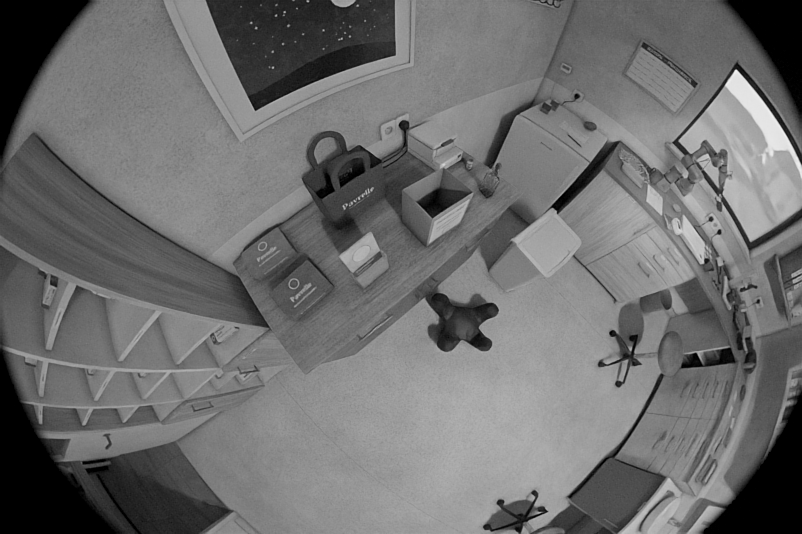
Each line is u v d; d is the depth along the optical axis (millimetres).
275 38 315
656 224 931
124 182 281
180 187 427
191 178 438
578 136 1189
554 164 1268
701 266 785
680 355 844
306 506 933
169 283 387
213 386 832
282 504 910
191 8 130
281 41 330
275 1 232
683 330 1214
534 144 1281
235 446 1095
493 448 1191
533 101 1523
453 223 771
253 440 1143
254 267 698
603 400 1272
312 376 1389
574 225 1504
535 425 1245
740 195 540
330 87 528
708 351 852
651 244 1026
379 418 1292
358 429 1254
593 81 1021
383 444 1214
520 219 1900
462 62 754
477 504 982
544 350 1471
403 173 925
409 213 716
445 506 987
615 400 1257
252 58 322
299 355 645
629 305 1587
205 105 336
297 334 671
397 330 1535
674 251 890
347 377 1399
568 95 1256
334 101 588
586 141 1178
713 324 876
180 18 132
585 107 1222
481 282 1676
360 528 870
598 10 564
